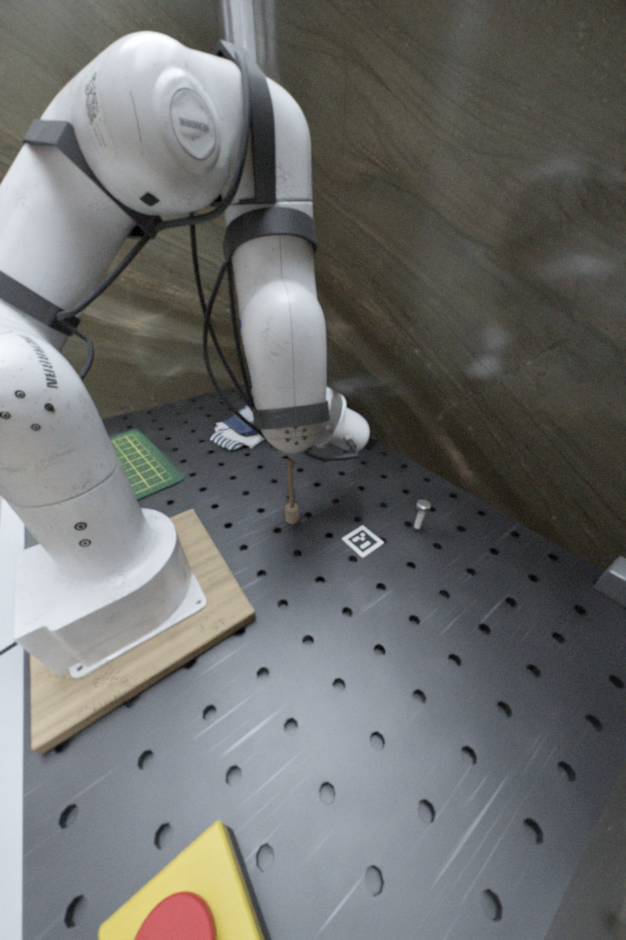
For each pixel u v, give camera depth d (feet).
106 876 0.697
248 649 1.077
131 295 2.140
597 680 0.999
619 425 1.108
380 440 2.141
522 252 1.154
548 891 0.680
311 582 1.282
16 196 0.793
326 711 0.937
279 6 1.590
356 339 1.985
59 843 0.735
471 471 1.656
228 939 0.536
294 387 1.001
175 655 1.011
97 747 0.873
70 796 0.797
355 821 0.761
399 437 1.988
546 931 0.641
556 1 0.890
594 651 1.068
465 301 1.376
